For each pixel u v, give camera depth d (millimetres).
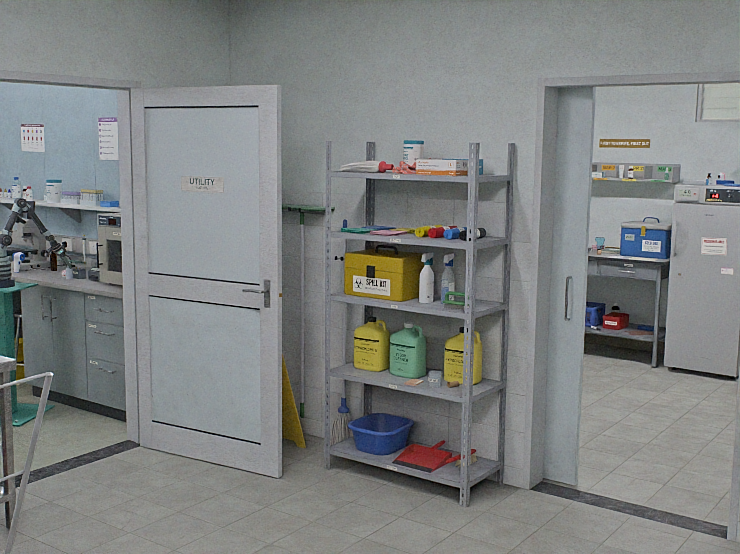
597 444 5449
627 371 7231
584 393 6571
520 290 4619
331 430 5320
